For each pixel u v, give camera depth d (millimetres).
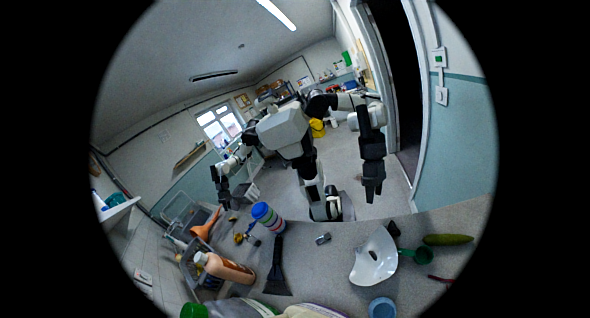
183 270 302
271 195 2167
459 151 259
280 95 3775
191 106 1862
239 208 2242
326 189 1269
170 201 1258
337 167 1965
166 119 1443
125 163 804
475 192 170
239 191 2532
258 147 3500
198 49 881
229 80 2492
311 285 256
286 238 455
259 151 3394
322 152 2560
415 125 1650
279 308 211
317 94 482
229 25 818
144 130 1076
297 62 3070
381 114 269
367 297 164
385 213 977
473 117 162
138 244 279
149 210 921
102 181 307
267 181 2633
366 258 251
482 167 144
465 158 227
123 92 478
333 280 246
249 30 1087
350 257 285
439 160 415
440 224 189
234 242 503
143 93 741
